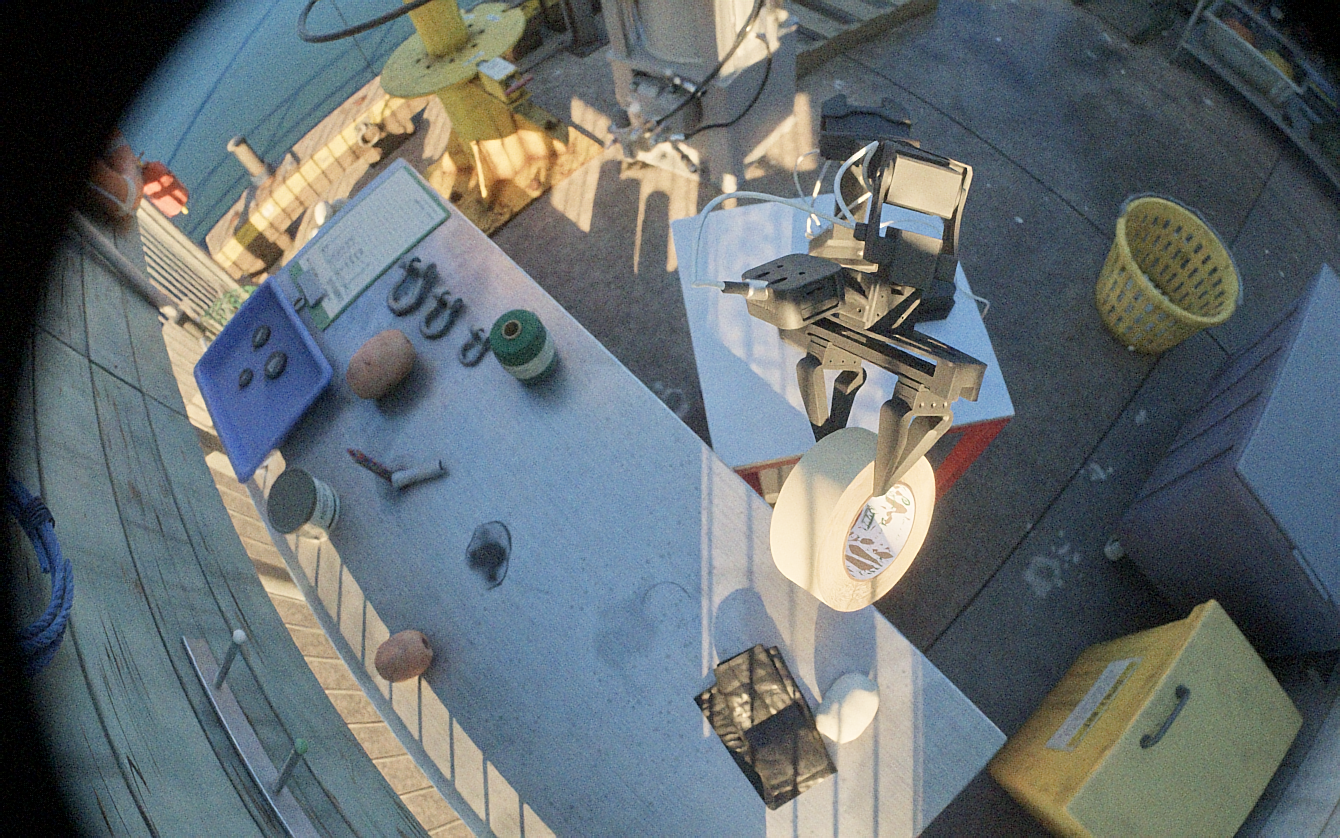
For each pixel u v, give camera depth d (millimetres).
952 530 1786
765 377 1041
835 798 819
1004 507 1796
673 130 1772
